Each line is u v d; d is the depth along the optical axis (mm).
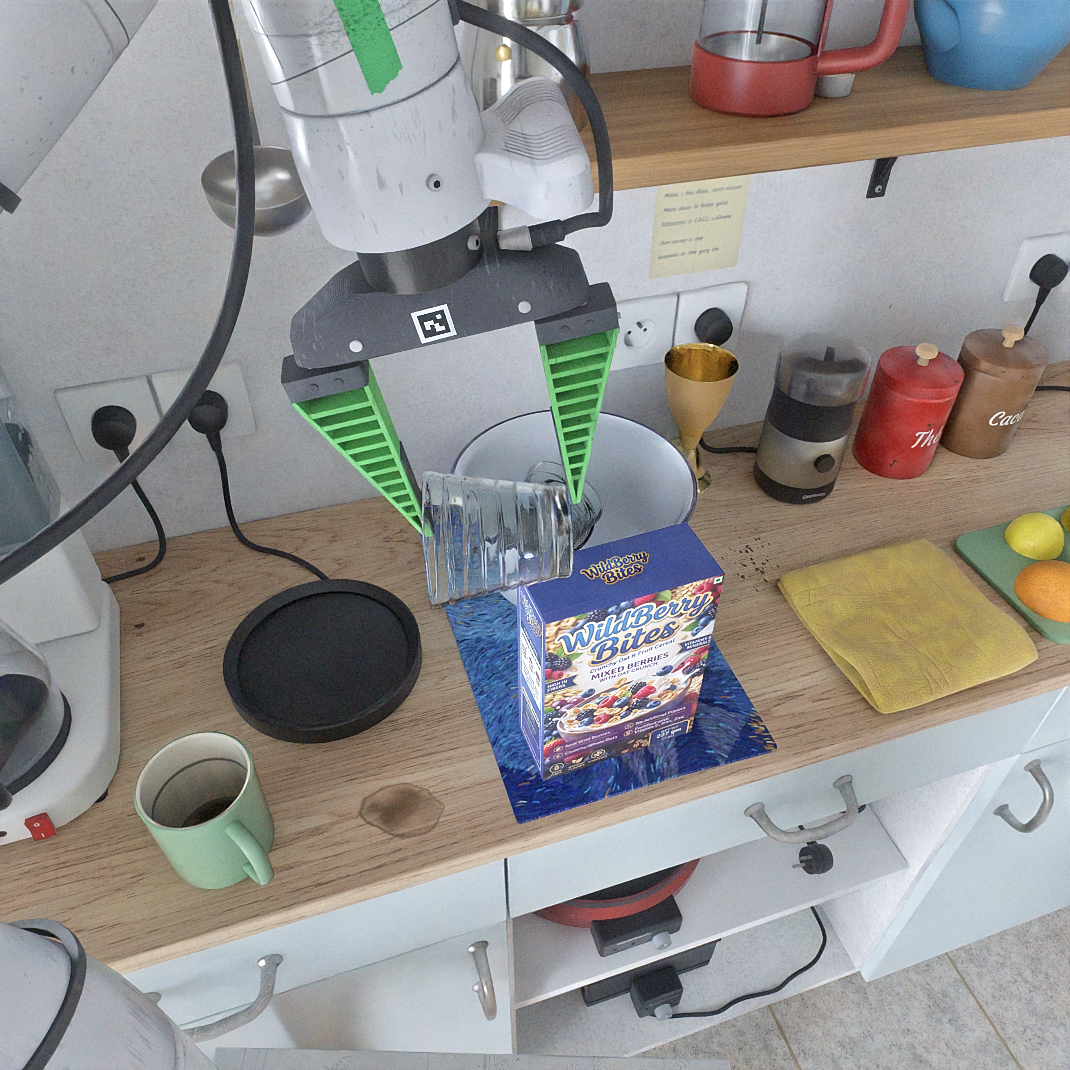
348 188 321
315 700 778
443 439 991
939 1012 1440
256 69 694
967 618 851
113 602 845
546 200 323
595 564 639
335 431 439
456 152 323
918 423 981
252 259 791
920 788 1121
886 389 980
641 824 769
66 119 230
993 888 1261
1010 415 1025
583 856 774
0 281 737
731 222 922
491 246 381
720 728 774
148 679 814
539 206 327
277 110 718
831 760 806
